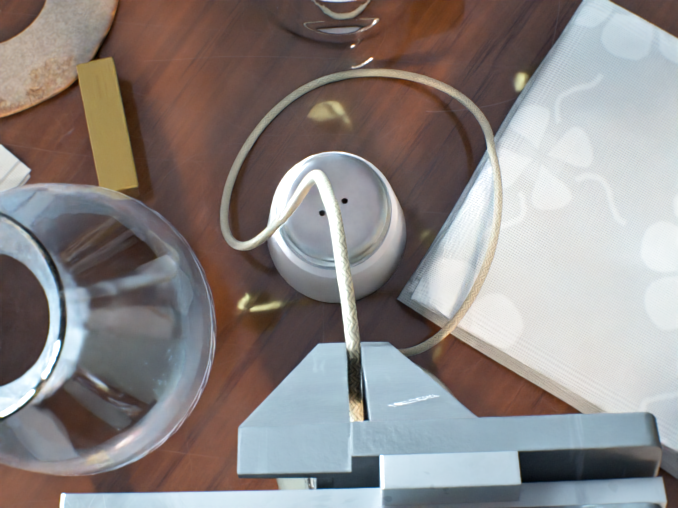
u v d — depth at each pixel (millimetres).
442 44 606
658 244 549
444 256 548
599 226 549
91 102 581
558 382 545
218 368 598
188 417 597
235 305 600
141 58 608
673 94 547
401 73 597
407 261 600
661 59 546
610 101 550
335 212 343
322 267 506
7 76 600
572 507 232
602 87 550
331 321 598
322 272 516
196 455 595
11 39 602
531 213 548
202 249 601
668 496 591
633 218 550
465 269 546
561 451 235
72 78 601
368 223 491
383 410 255
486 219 548
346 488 242
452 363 596
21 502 595
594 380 544
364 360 312
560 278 547
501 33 606
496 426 238
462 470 232
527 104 553
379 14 566
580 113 550
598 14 551
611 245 549
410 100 604
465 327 545
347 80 605
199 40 608
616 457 237
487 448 235
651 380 542
